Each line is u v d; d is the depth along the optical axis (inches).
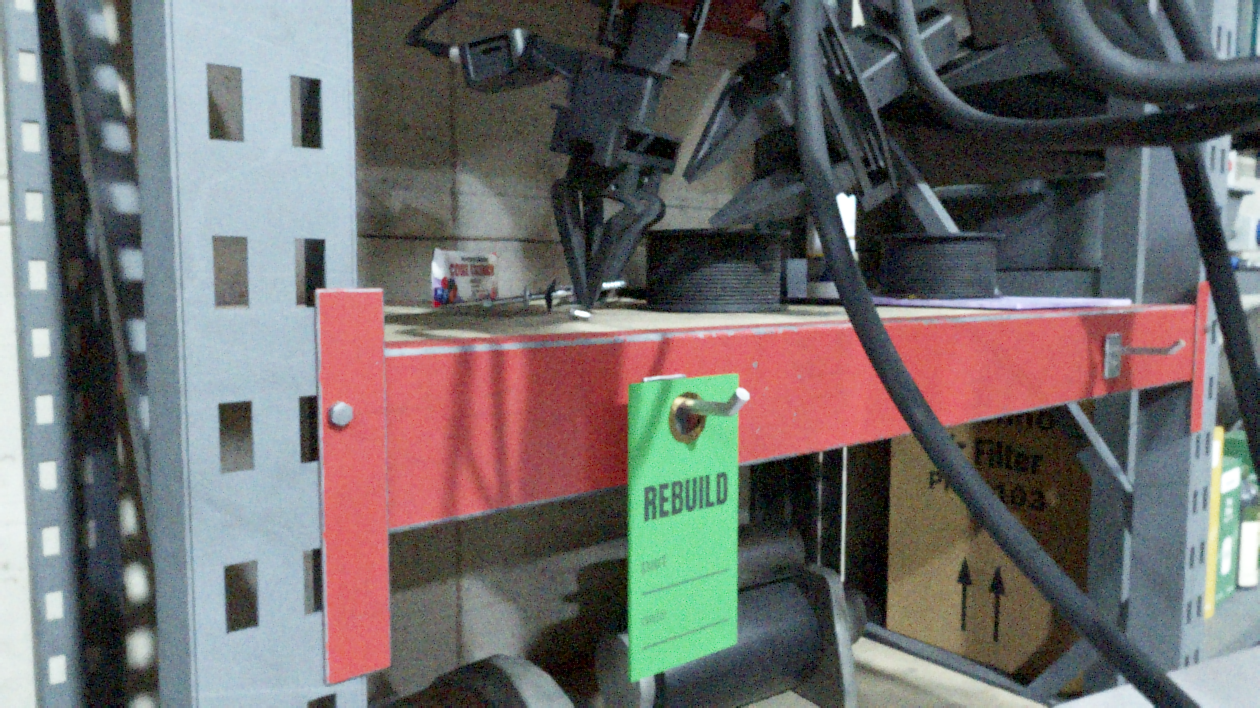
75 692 26.94
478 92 34.40
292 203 10.89
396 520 12.02
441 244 33.79
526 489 13.31
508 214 35.58
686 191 41.55
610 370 14.18
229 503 10.64
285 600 11.14
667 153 23.48
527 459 13.29
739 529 34.16
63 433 26.33
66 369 26.28
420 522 12.24
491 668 23.61
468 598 35.48
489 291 29.73
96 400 26.81
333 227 11.23
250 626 30.18
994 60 40.40
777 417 16.79
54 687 26.58
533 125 36.06
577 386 13.79
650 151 23.60
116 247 17.34
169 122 9.99
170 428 10.65
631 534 13.80
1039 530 41.23
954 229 38.05
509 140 35.40
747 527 34.43
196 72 10.12
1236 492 52.48
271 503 10.95
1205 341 30.27
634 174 20.26
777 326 16.87
